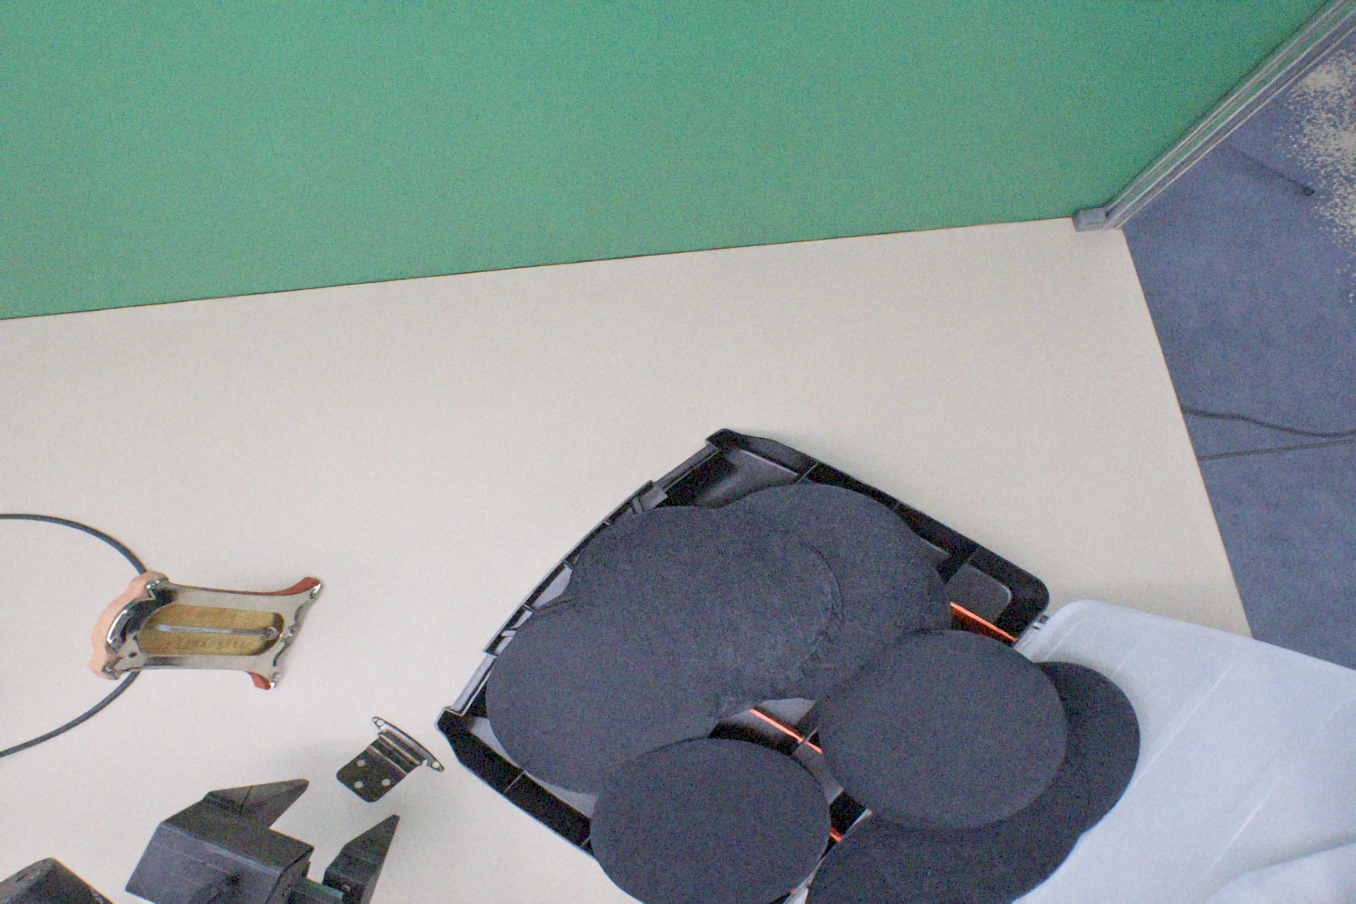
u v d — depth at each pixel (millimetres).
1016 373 759
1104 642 707
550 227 707
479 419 748
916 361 761
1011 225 792
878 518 620
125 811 673
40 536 723
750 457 727
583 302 773
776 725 629
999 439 746
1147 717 693
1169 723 512
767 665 601
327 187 607
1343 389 1550
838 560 616
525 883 663
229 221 639
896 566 609
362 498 731
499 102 530
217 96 494
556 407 750
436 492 733
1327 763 1403
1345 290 1594
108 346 762
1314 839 672
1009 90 576
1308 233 1620
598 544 653
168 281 729
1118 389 756
